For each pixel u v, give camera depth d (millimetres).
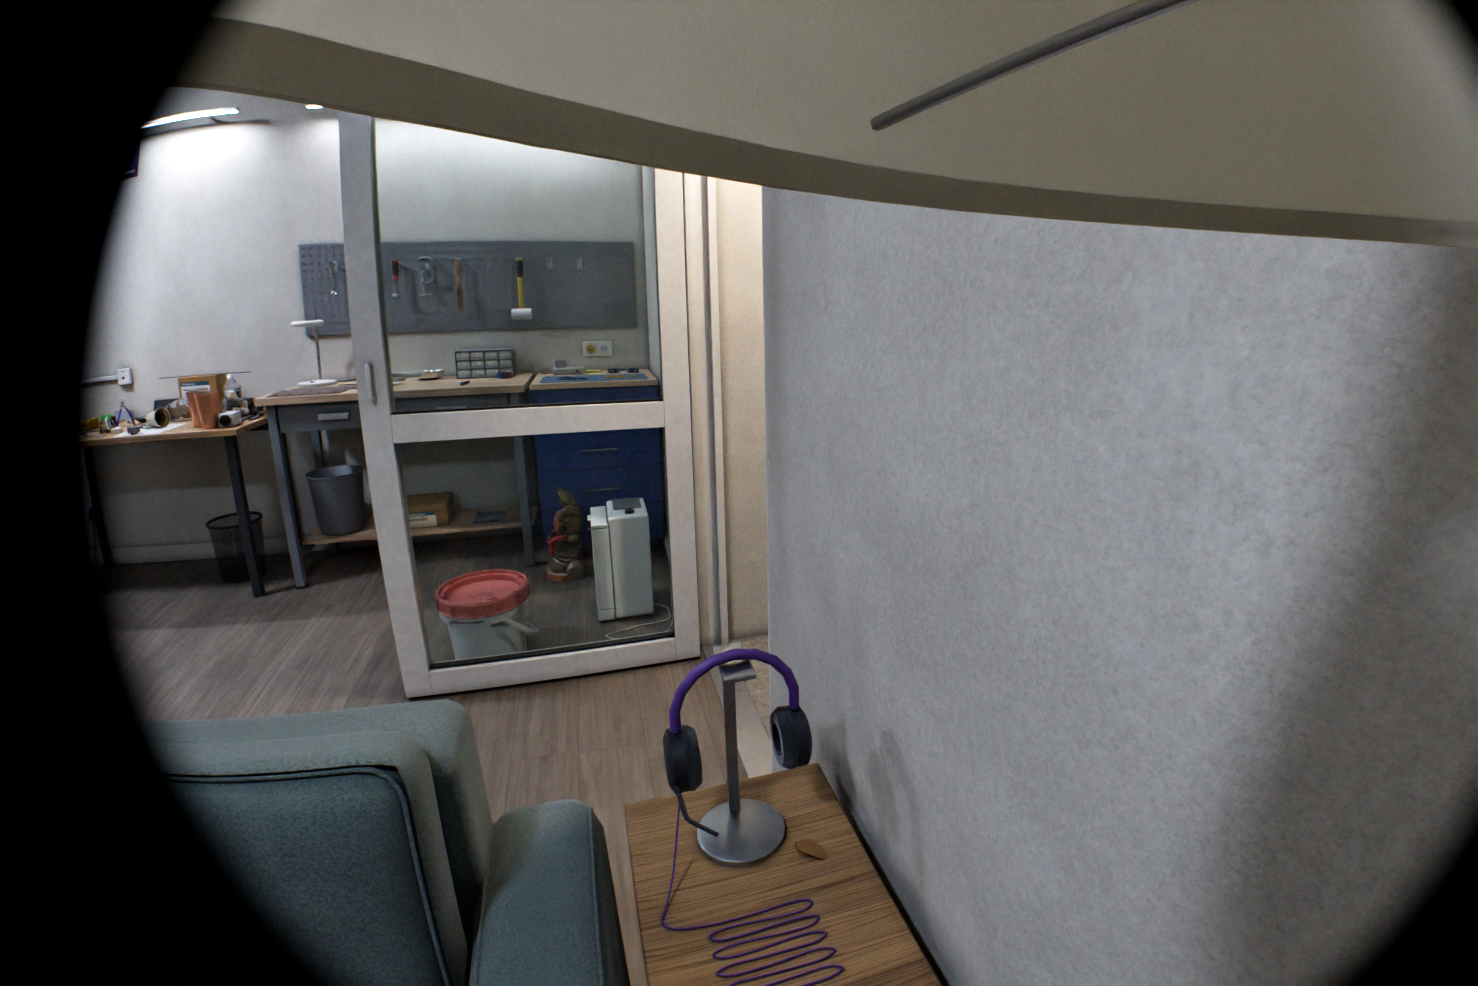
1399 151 163
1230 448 344
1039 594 510
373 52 67
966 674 623
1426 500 249
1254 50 159
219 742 634
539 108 87
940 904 698
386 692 2048
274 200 2895
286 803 544
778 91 120
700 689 2159
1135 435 408
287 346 3042
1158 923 396
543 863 738
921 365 669
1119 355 416
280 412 2635
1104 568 441
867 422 810
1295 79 162
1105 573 440
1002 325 534
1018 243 507
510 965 598
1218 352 347
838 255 866
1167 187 170
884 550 787
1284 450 313
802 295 1021
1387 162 165
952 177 151
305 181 2933
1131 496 414
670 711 787
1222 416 347
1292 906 304
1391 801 259
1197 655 370
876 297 762
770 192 1154
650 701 2085
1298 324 301
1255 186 172
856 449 850
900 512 738
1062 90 155
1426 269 242
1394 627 263
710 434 2295
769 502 1304
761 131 120
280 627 2418
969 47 142
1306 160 169
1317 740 298
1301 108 164
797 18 118
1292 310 304
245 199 2842
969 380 586
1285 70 161
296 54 59
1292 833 308
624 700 2086
